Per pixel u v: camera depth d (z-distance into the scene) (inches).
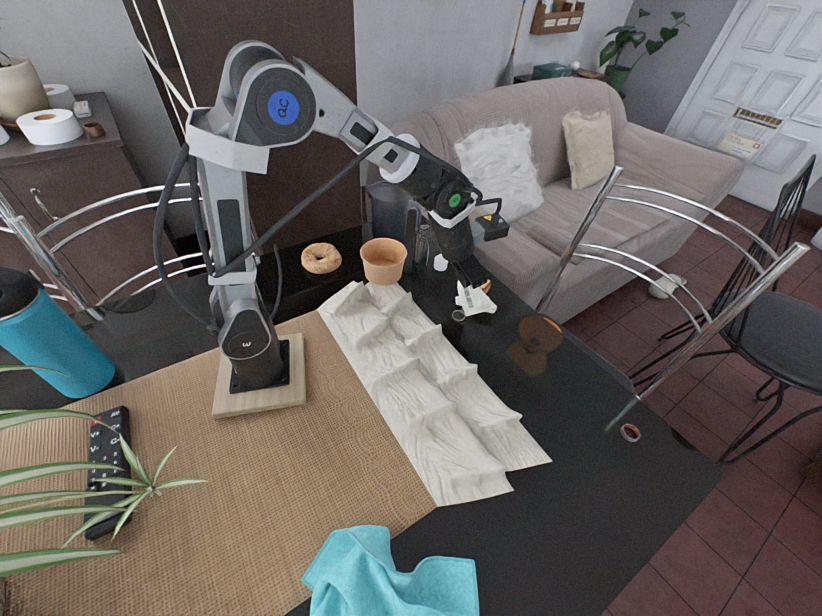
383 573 15.00
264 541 16.81
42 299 17.84
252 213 36.18
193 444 19.79
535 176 61.36
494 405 22.11
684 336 65.94
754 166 97.68
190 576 15.81
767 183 96.85
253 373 20.50
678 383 58.79
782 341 41.46
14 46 46.88
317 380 22.88
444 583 15.94
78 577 15.63
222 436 20.16
